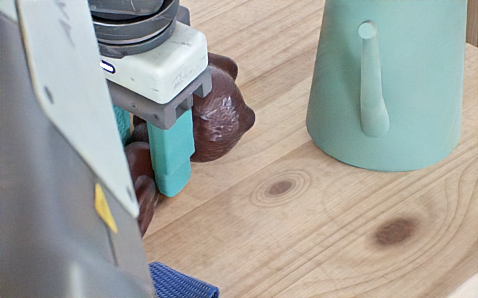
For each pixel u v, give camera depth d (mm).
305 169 939
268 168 939
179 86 778
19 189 232
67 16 304
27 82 254
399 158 931
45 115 254
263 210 897
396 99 905
